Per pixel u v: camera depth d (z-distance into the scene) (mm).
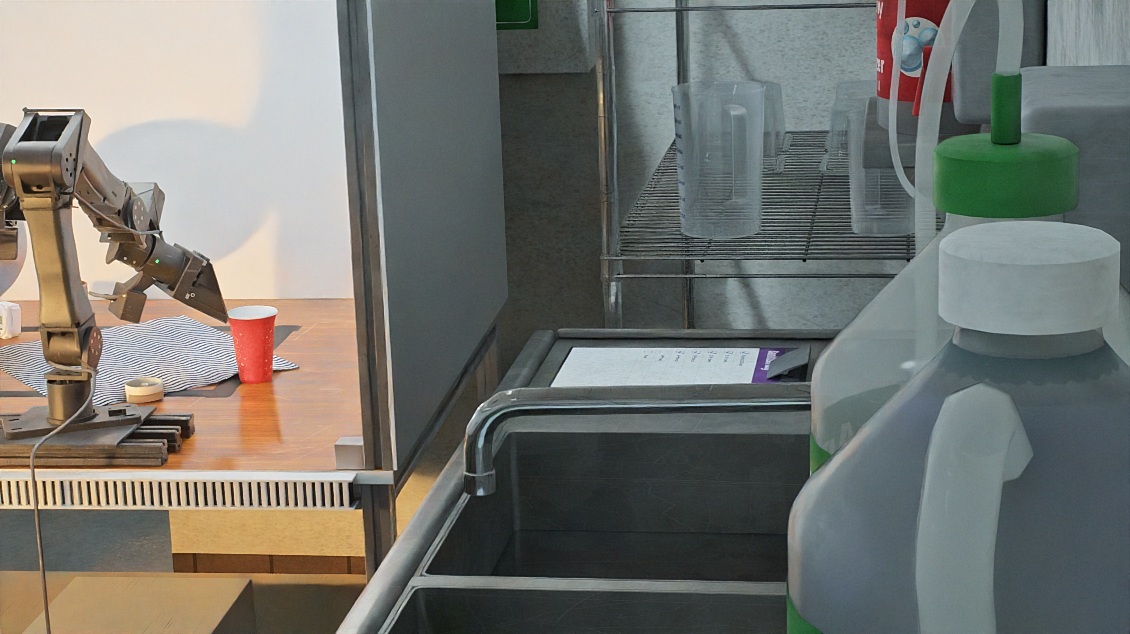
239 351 3380
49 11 3871
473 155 3541
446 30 3311
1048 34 2205
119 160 3922
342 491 2929
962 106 2254
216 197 3916
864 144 2475
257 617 3815
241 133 3881
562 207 4102
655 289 4113
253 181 3900
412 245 3047
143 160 3916
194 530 4380
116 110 3900
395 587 2040
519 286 4153
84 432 3042
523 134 4080
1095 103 952
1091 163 943
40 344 3681
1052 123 943
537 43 3895
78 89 3899
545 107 4061
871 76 3955
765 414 2568
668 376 2732
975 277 644
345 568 4346
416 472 4277
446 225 3303
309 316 3809
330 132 3860
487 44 3683
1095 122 940
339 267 3918
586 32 3877
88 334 3046
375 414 2934
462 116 3443
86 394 3057
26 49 3894
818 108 3983
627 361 2809
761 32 3966
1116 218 947
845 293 4059
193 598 3524
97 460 3005
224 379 3406
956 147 816
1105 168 943
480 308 3601
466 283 3471
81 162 2998
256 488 2940
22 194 2963
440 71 3261
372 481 2949
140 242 3220
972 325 648
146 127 3900
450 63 3342
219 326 3762
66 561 4810
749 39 3972
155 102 3887
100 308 3927
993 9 2225
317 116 3856
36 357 3597
